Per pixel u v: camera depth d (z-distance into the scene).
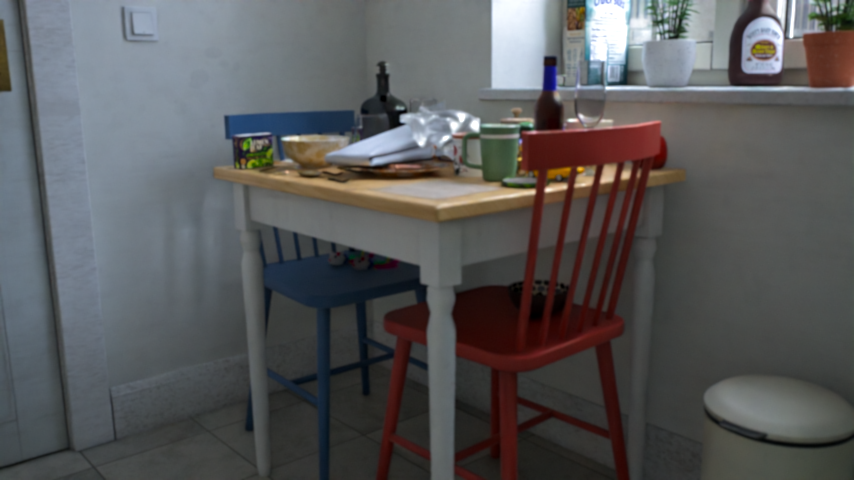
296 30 2.260
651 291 1.641
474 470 1.886
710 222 1.617
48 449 1.981
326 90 2.355
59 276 1.914
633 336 1.672
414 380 2.449
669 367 1.743
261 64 2.204
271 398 2.326
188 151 2.103
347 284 1.850
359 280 1.885
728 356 1.629
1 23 1.771
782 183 1.491
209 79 2.111
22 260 1.877
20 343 1.901
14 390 1.908
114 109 1.962
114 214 2.000
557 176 1.426
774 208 1.509
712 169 1.597
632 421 1.707
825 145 1.421
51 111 1.848
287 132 2.104
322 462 1.804
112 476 1.879
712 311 1.642
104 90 1.940
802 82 1.699
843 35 1.430
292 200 1.578
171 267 2.120
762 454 1.283
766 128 1.499
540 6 2.112
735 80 1.655
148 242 2.068
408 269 1.987
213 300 2.215
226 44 2.128
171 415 2.164
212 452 1.994
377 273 1.950
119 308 2.044
